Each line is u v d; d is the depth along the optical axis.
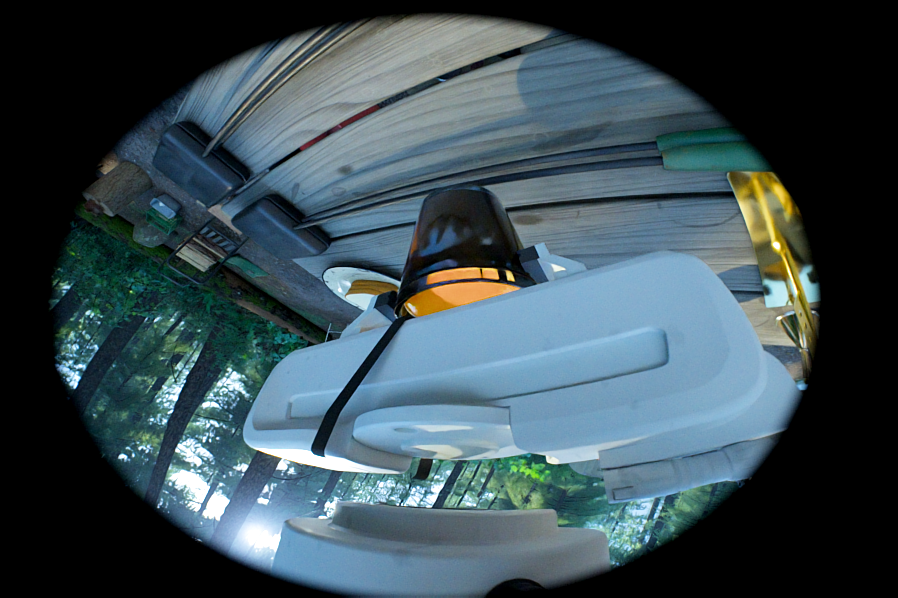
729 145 0.110
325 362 0.136
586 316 0.088
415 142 0.241
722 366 0.054
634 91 0.133
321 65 0.174
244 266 3.008
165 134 0.244
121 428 8.019
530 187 0.253
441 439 0.081
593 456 0.073
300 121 0.242
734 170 0.119
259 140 0.281
